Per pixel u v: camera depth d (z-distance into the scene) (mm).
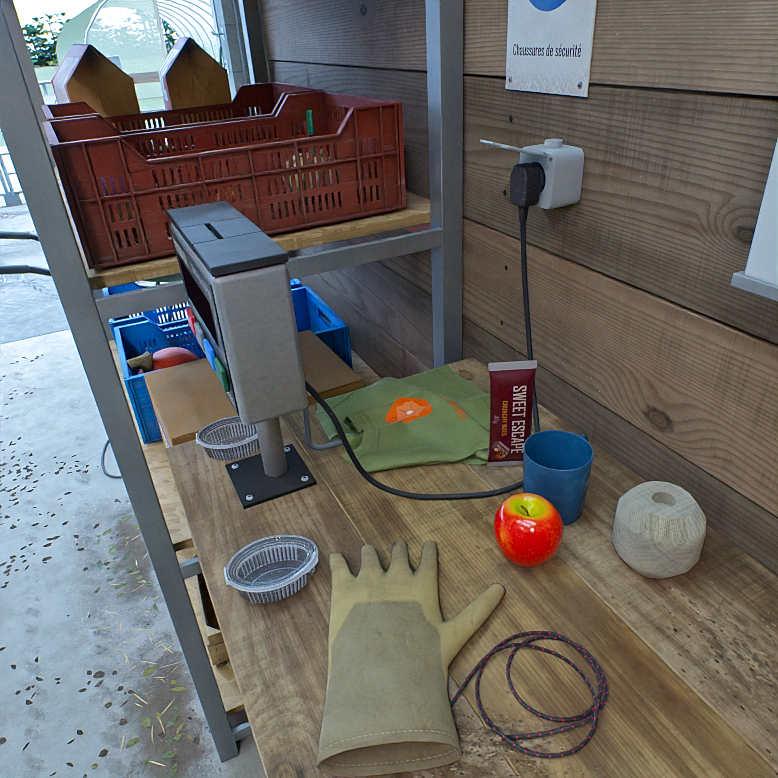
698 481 733
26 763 1389
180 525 1148
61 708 1498
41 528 2057
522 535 650
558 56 744
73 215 820
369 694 523
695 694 553
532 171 753
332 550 729
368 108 950
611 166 723
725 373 658
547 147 763
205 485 847
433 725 504
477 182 975
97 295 1798
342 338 1471
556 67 752
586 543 716
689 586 655
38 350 3245
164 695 1511
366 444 892
